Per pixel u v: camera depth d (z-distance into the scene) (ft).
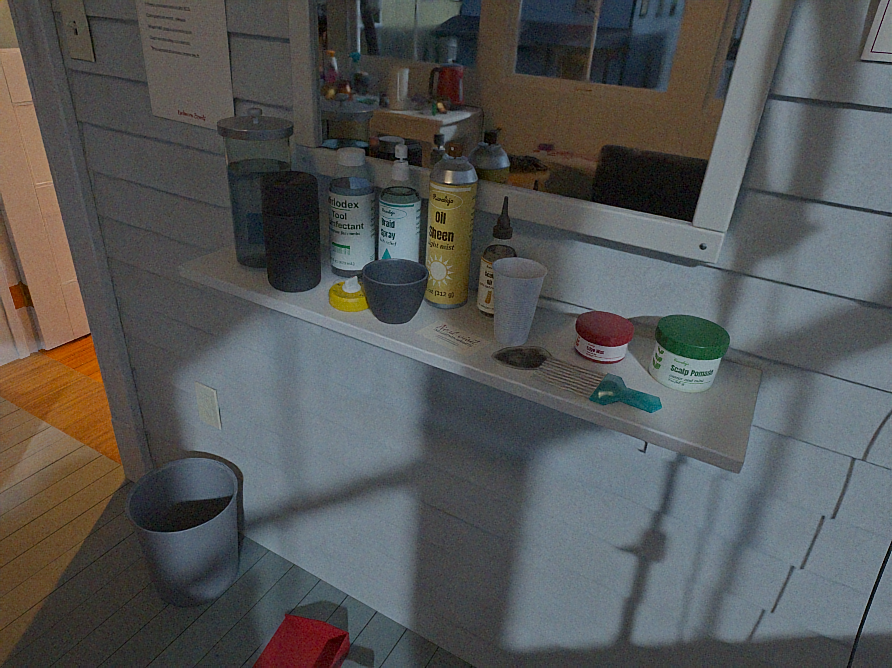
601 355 2.544
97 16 3.794
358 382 3.899
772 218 2.378
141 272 4.646
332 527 4.735
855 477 2.612
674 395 2.394
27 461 6.070
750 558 3.022
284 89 3.275
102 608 4.724
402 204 2.830
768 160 2.296
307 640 4.579
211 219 4.000
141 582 4.944
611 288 2.808
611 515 3.333
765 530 2.908
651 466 3.093
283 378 4.283
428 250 2.848
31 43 4.073
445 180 2.640
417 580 4.449
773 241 2.400
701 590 3.245
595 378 2.452
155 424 5.442
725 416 2.291
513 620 4.062
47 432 6.462
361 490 4.346
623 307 2.808
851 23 2.033
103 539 5.294
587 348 2.562
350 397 4.022
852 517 2.667
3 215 6.944
